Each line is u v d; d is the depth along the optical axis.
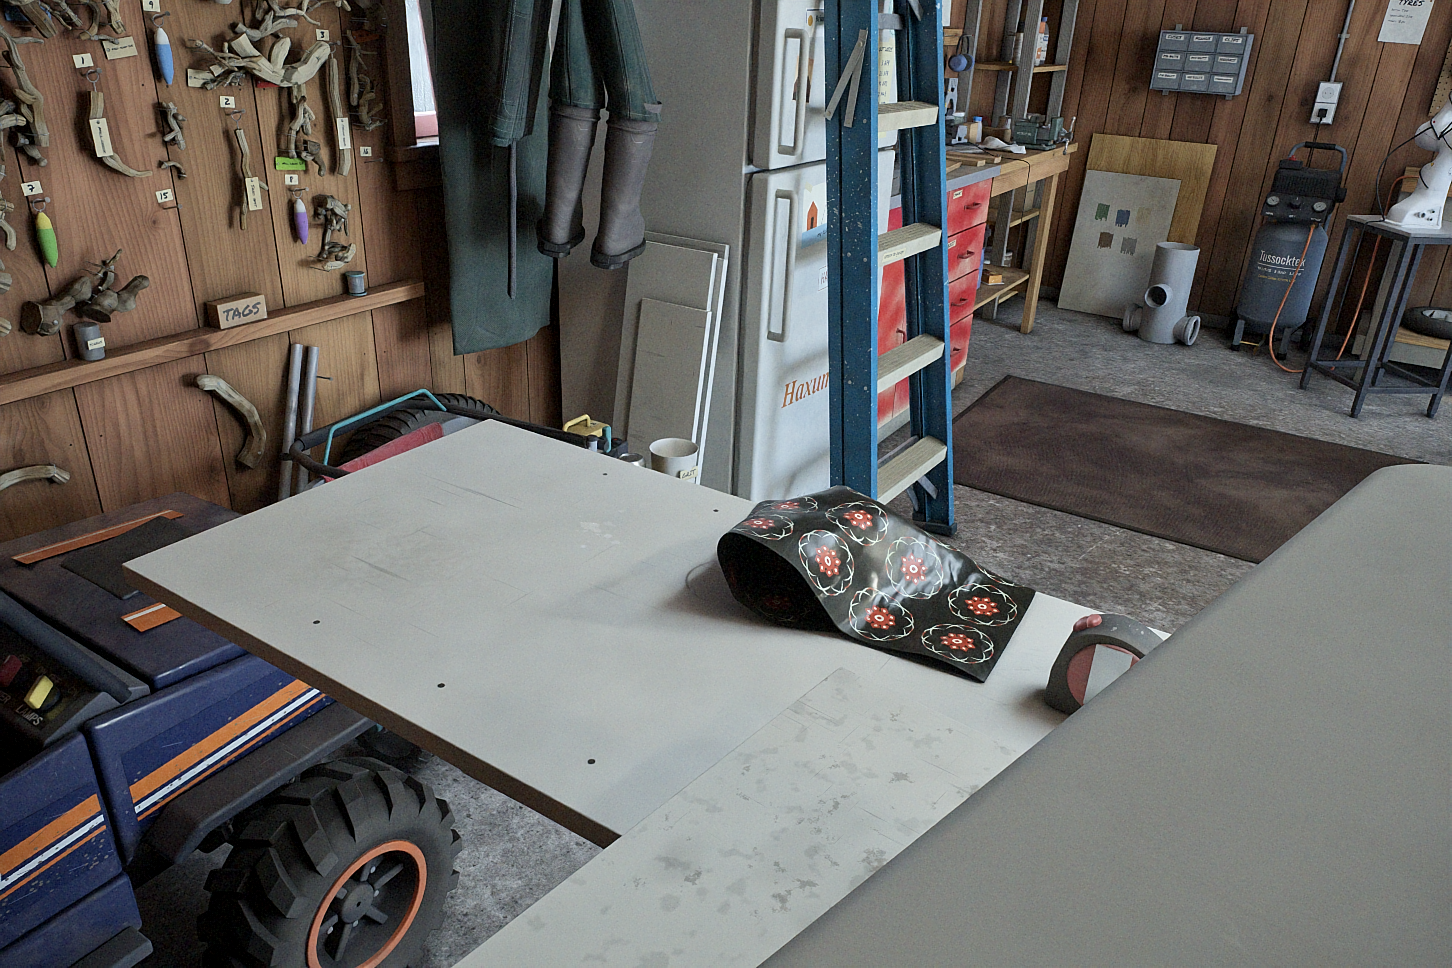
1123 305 5.535
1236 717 0.185
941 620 0.768
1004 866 0.150
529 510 0.913
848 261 2.497
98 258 1.872
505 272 2.468
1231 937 0.140
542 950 0.427
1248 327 5.061
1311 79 4.869
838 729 0.566
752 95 2.369
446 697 0.665
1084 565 3.019
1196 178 5.246
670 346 2.579
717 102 2.406
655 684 0.687
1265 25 4.911
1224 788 0.168
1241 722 0.184
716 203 2.500
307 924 1.421
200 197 2.005
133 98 1.851
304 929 1.418
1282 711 0.187
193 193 1.991
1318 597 0.225
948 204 3.694
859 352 2.549
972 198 3.890
